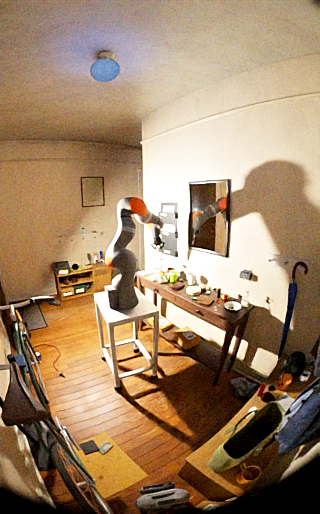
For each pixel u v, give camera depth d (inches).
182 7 23.34
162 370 63.72
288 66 32.06
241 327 53.23
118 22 29.26
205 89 59.97
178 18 27.23
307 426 8.11
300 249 41.14
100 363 68.19
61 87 57.96
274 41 26.27
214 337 68.18
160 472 21.43
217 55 39.79
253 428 20.19
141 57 44.54
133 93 68.18
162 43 37.60
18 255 116.40
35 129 95.90
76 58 42.42
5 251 111.32
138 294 65.50
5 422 10.76
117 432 36.14
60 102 69.84
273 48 29.17
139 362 69.07
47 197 123.91
